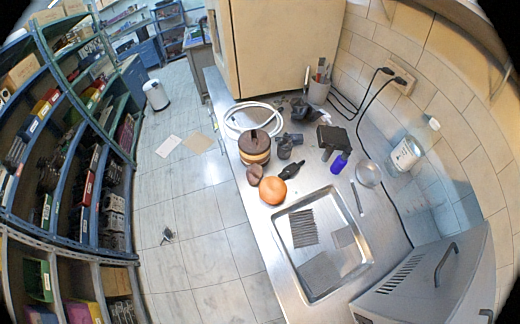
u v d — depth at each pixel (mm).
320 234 344
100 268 616
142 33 2146
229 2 264
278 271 312
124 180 1311
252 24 333
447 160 242
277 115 536
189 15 2506
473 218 144
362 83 494
